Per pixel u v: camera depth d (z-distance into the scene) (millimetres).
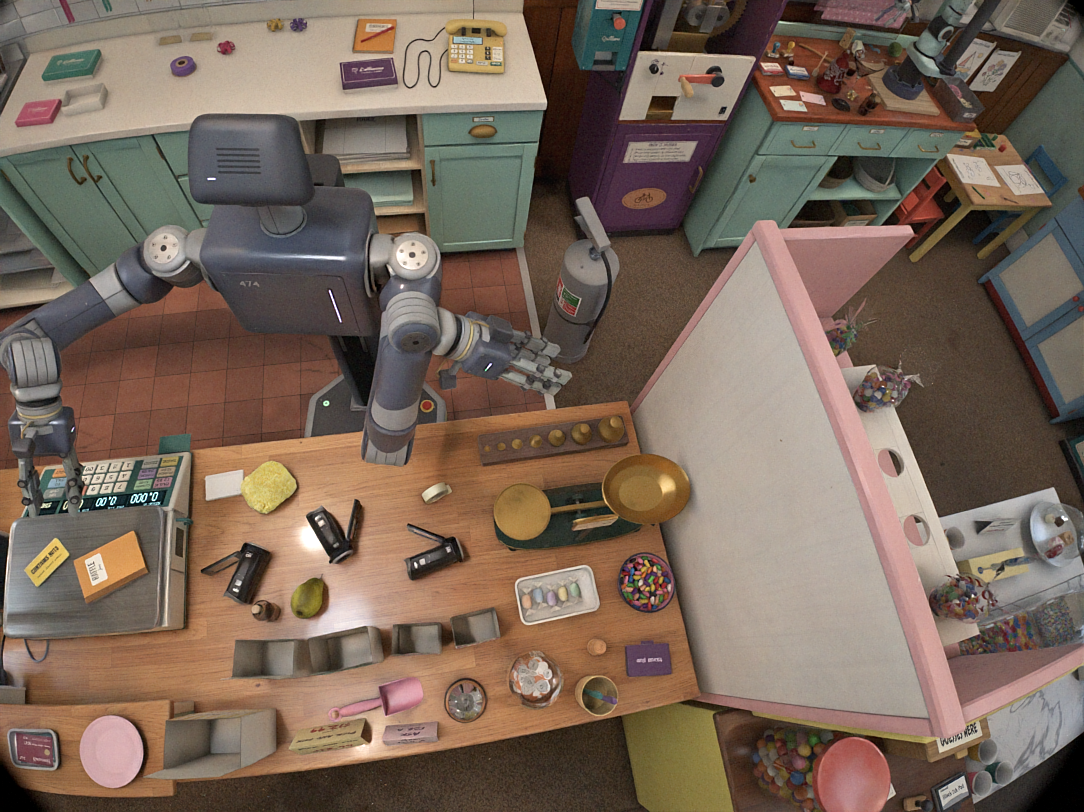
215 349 2331
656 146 2285
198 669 1048
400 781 1746
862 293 2868
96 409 2156
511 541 1203
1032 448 2583
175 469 1165
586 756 1841
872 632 659
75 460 837
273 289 1009
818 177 2390
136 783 840
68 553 1002
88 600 964
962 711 572
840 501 706
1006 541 1488
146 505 1063
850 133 2163
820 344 739
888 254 934
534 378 845
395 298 746
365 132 2065
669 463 1165
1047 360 2638
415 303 736
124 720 866
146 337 2317
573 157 2728
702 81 1970
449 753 1801
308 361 2356
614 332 2588
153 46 1841
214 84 1776
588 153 2489
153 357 2282
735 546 993
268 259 947
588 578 1215
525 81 1929
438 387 2371
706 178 2620
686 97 2083
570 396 2422
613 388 2462
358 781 1731
